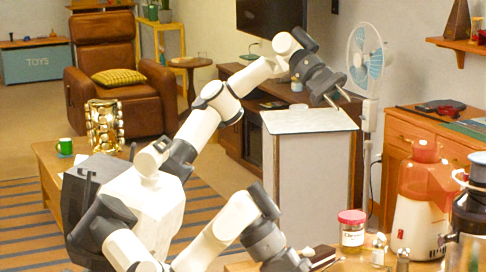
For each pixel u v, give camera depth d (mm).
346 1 5096
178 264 1833
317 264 2289
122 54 7242
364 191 4680
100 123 4973
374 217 5177
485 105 4019
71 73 6878
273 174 3955
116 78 6806
